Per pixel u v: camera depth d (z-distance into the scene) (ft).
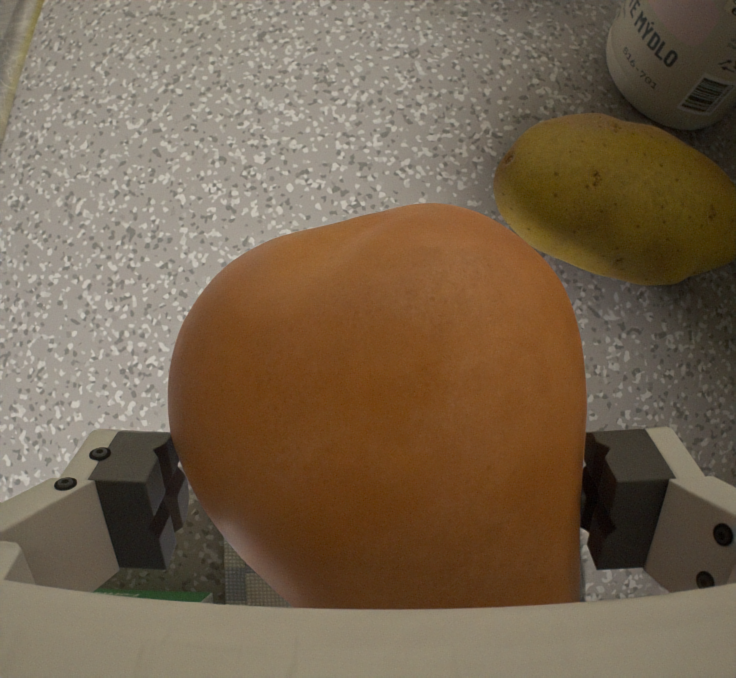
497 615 0.186
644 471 0.295
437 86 0.938
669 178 0.721
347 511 0.253
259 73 0.945
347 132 0.925
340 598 0.275
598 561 0.311
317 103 0.934
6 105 0.938
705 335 0.865
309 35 0.957
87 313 0.880
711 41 0.693
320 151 0.919
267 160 0.918
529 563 0.276
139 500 0.306
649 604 0.183
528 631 0.177
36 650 0.168
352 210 0.902
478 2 0.968
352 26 0.960
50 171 0.922
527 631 0.177
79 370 0.866
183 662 0.169
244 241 0.896
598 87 0.938
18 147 0.931
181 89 0.943
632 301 0.875
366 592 0.268
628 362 0.860
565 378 0.279
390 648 0.174
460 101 0.933
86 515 0.300
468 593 0.268
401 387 0.245
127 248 0.897
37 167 0.924
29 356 0.870
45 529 0.278
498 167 0.775
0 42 0.965
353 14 0.964
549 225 0.743
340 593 0.273
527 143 0.750
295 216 0.902
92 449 0.327
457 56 0.948
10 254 0.899
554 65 0.945
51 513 0.280
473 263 0.266
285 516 0.261
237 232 0.899
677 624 0.171
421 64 0.945
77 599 0.193
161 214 0.905
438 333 0.249
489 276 0.266
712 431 0.840
